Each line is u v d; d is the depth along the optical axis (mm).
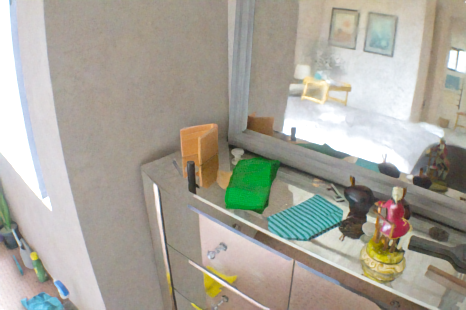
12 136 1308
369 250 657
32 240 1715
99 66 877
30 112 979
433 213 769
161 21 977
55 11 735
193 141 1085
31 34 802
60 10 744
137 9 905
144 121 1043
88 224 987
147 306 1272
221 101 1265
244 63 1042
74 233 1031
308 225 767
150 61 994
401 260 631
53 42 759
